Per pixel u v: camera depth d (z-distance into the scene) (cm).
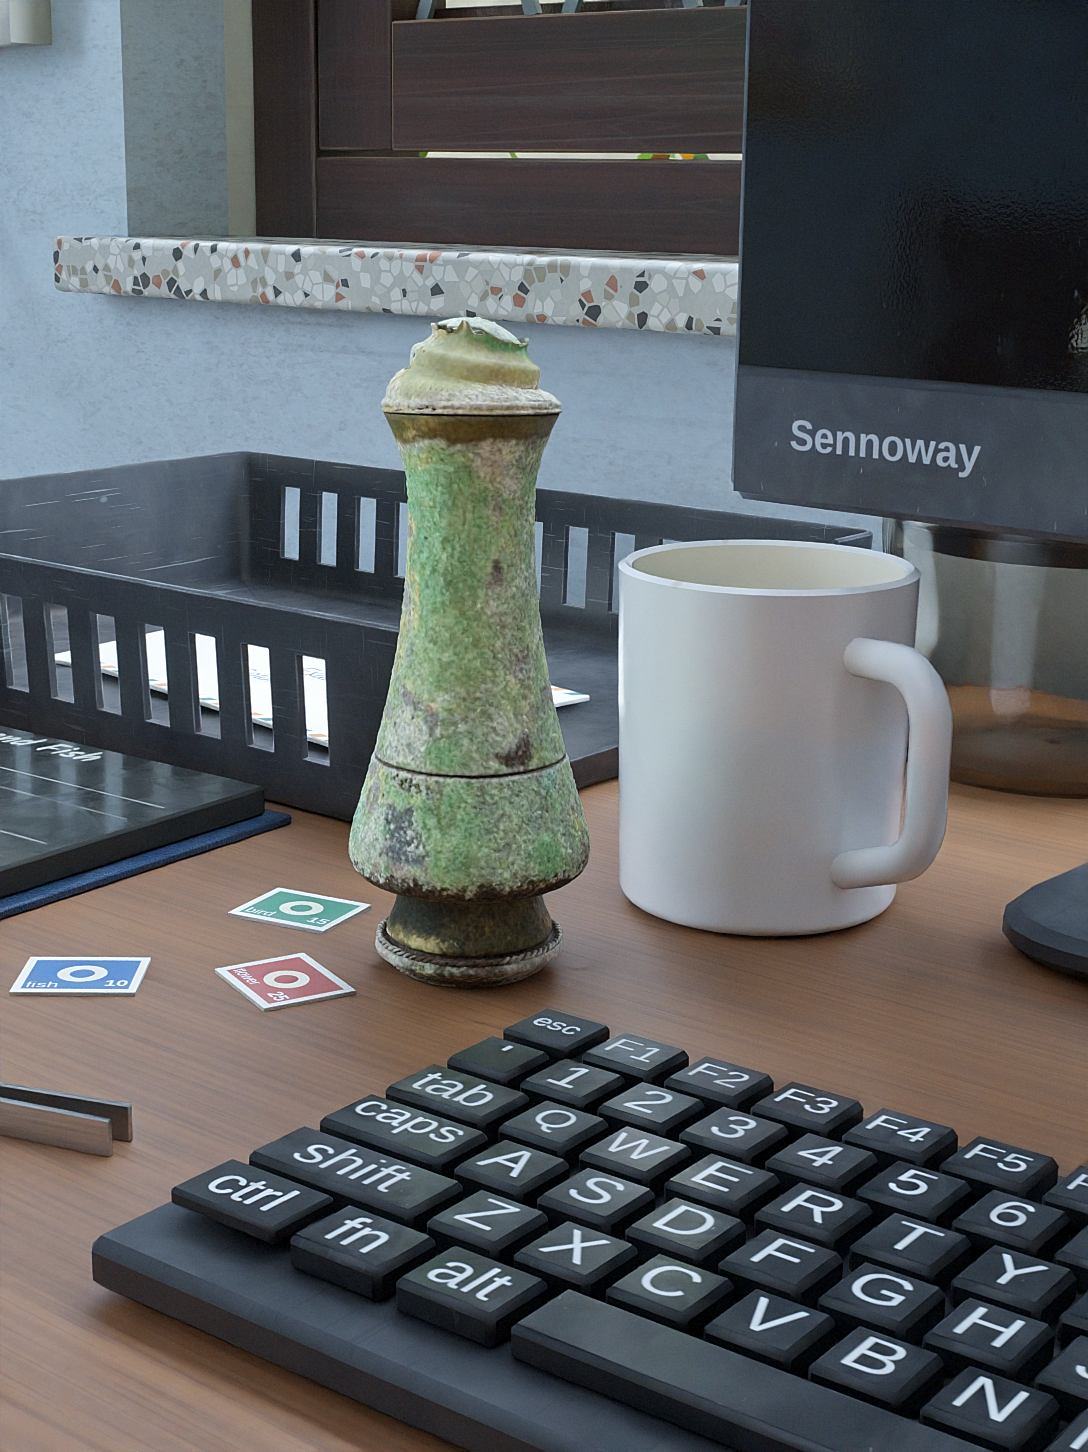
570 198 112.6
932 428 62.7
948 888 61.3
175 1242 38.1
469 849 51.3
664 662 56.0
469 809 51.4
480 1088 43.0
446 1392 33.7
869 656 54.2
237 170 125.6
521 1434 32.7
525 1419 32.8
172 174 122.0
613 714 78.9
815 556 61.4
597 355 101.4
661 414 99.7
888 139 61.9
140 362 121.5
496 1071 43.9
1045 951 54.3
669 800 56.8
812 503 66.4
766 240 65.3
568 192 112.6
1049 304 59.4
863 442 64.4
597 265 96.8
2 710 76.3
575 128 111.5
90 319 123.5
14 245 126.5
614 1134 41.1
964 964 55.4
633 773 57.9
